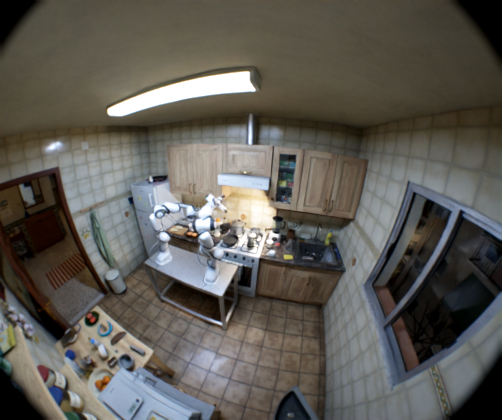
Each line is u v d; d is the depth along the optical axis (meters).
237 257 1.960
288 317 1.894
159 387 0.521
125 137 1.974
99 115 1.027
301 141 1.836
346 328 1.151
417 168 0.674
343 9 0.167
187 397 0.505
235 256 1.934
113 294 1.847
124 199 2.184
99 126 1.496
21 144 0.583
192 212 1.780
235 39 0.363
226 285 1.512
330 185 1.616
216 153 1.860
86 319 0.840
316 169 1.605
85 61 0.272
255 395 0.941
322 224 2.130
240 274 1.949
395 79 0.372
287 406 0.791
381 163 1.143
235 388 1.009
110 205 1.930
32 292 0.464
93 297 1.658
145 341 1.339
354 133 1.602
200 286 1.466
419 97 0.402
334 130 1.668
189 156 1.964
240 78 0.603
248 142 1.817
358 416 0.366
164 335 1.486
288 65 0.523
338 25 0.227
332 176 1.577
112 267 1.983
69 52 0.187
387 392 0.334
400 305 0.634
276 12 0.228
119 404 0.253
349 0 0.135
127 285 2.094
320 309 1.977
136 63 0.419
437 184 0.505
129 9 0.151
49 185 2.346
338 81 0.574
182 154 1.984
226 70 0.594
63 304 1.293
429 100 0.376
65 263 2.041
